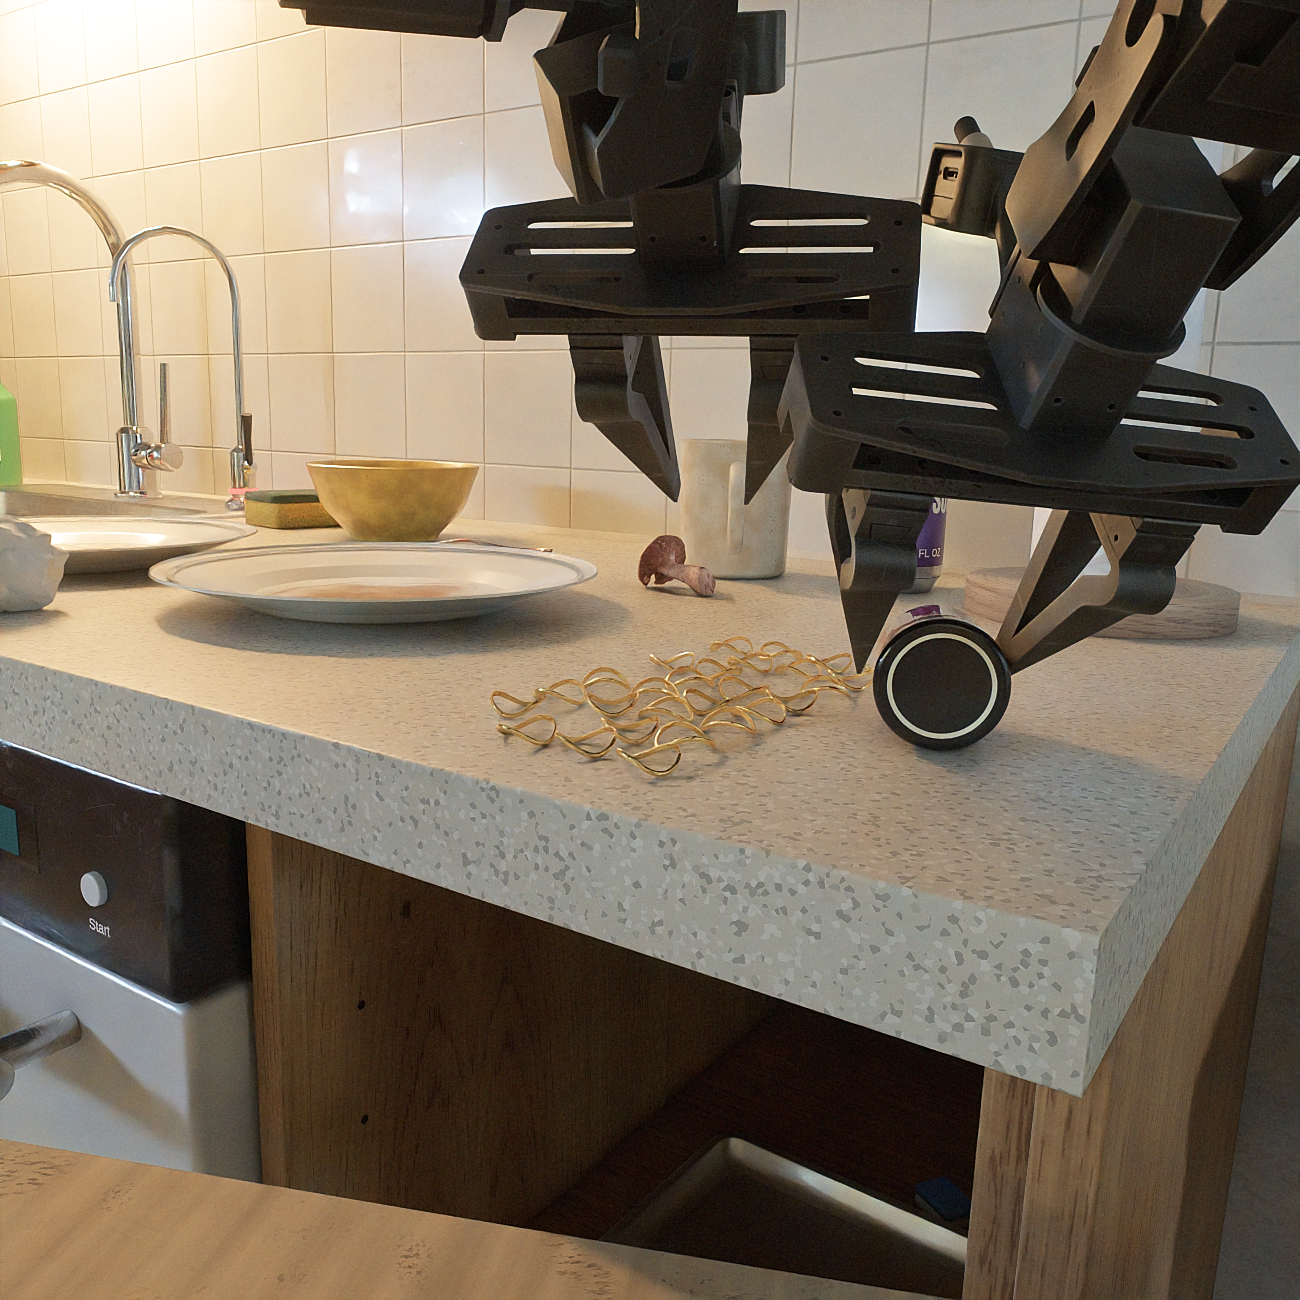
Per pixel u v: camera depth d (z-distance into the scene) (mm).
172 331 1375
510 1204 704
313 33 1174
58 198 1464
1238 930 581
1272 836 707
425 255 1135
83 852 535
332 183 1191
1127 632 621
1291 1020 808
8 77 1486
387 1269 261
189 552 772
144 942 518
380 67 1131
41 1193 283
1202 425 339
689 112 309
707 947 312
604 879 329
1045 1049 263
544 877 341
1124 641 613
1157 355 292
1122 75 252
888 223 369
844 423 308
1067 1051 260
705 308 355
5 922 602
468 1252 267
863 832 314
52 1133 605
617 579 794
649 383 437
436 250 1126
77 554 701
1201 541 786
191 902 509
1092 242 287
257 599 549
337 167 1183
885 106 861
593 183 330
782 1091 873
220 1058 534
